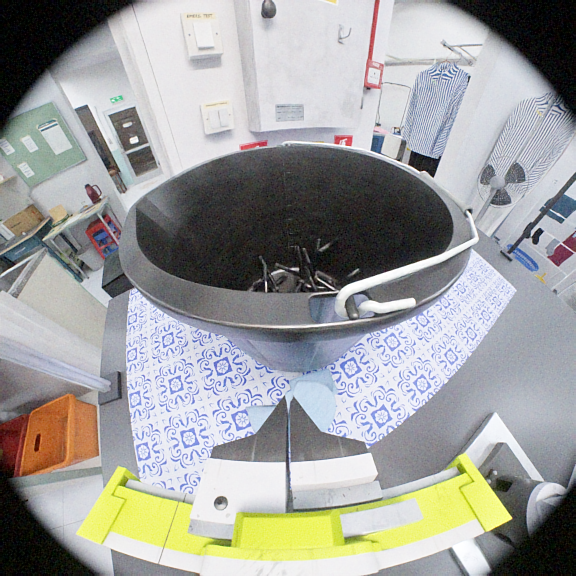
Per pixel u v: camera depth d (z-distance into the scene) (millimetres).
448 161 1036
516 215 1615
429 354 318
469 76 701
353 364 320
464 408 248
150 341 349
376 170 228
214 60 281
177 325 373
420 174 189
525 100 636
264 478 62
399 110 2305
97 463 618
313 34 249
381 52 373
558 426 185
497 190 972
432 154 1220
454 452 208
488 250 521
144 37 188
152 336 356
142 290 81
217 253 300
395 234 235
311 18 221
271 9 181
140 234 127
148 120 376
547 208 328
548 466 154
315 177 289
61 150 1038
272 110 374
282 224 358
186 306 75
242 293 78
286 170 284
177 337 356
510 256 488
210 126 388
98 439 696
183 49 237
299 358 189
